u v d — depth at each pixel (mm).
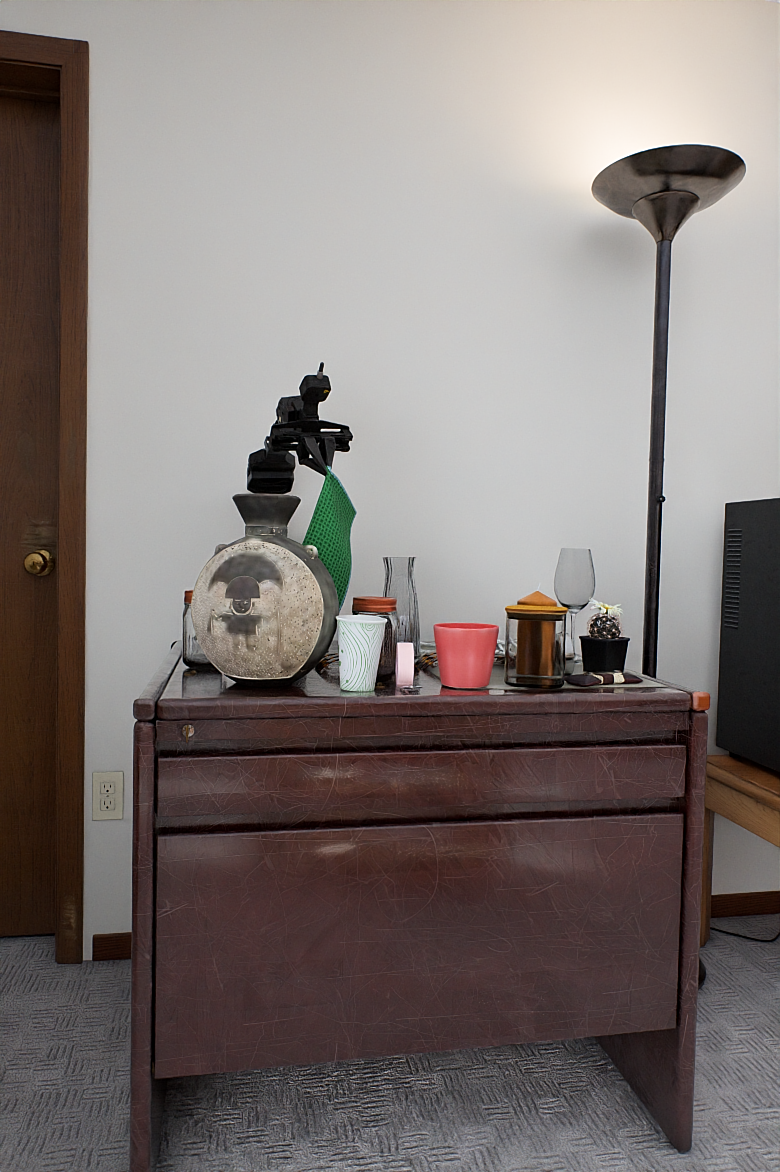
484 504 1996
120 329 1819
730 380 2106
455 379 1968
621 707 1241
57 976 1791
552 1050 1562
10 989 1735
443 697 1192
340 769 1175
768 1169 1269
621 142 2021
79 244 1780
